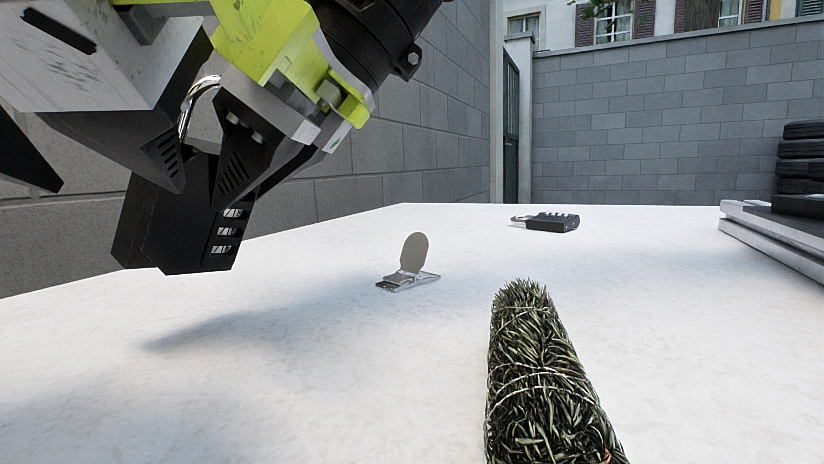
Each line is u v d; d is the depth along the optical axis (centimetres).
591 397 10.7
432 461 12.8
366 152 130.2
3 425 15.3
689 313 23.9
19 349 22.1
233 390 17.3
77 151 54.9
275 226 92.1
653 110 464.7
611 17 1088.4
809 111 406.2
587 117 495.6
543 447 8.7
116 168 59.7
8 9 7.3
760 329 21.3
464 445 13.4
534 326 14.8
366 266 38.2
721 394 15.7
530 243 46.0
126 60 8.6
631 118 475.6
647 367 18.0
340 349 20.9
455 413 15.2
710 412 14.6
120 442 14.1
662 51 451.1
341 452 13.3
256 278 35.3
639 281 30.4
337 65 18.7
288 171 24.2
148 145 12.2
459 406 15.6
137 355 21.0
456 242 48.2
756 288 27.8
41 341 23.2
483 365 18.7
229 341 22.4
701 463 12.2
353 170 123.1
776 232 34.7
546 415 9.9
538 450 8.6
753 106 425.0
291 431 14.5
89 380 18.5
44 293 32.9
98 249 57.8
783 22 400.8
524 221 56.2
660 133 465.6
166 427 14.9
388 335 22.4
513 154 484.4
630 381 16.9
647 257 37.6
